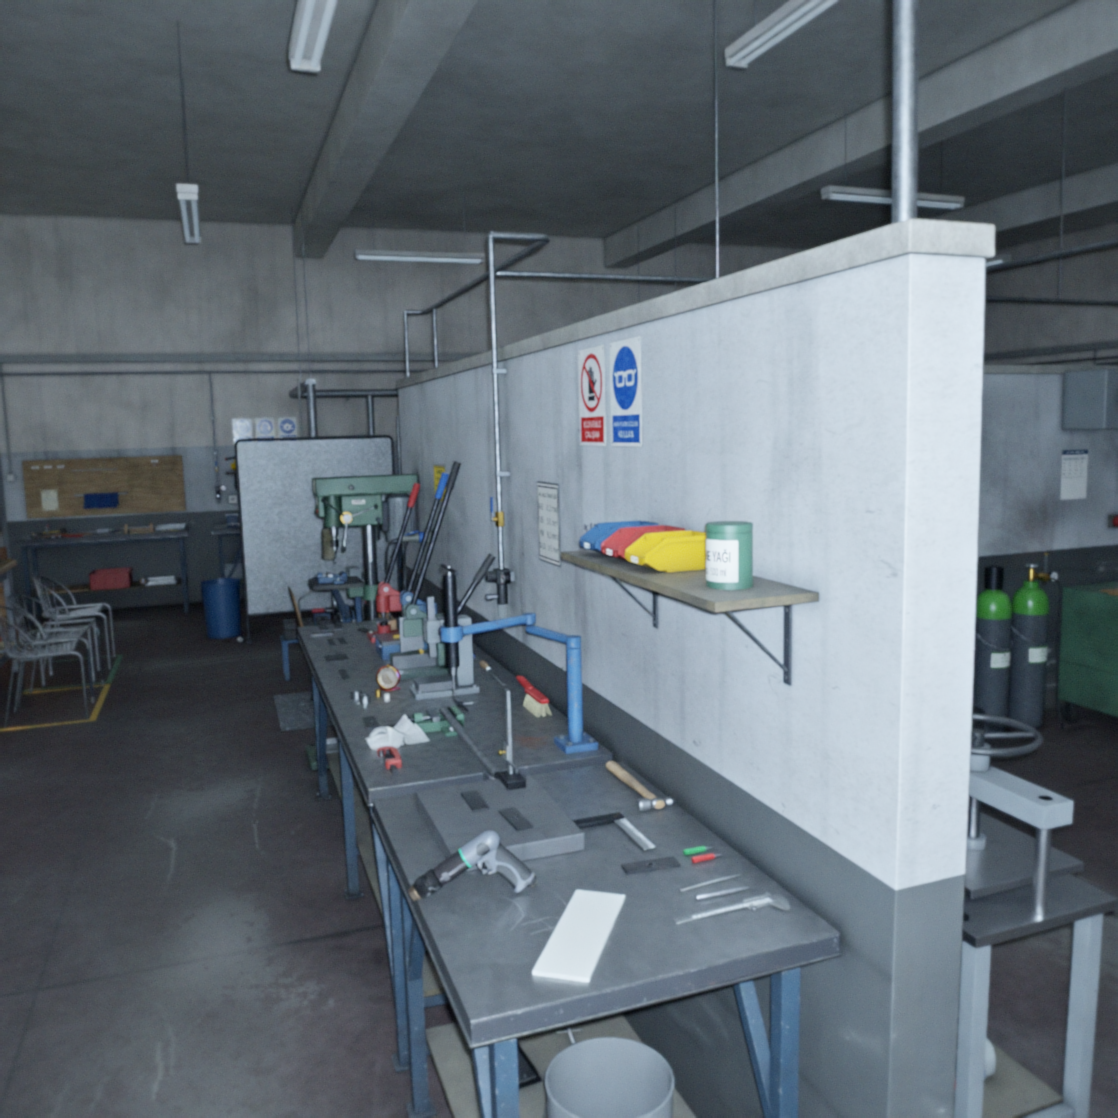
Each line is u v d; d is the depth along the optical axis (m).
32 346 9.591
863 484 1.610
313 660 3.946
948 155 8.214
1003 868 2.058
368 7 5.089
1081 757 4.974
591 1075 2.056
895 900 1.600
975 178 9.016
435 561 4.904
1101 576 5.834
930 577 1.545
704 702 2.208
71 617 7.422
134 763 5.259
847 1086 1.762
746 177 8.463
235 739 5.646
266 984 3.097
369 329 10.725
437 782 2.558
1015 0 5.148
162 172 8.137
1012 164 8.530
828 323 1.670
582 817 2.283
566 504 2.997
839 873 1.747
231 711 6.228
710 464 2.106
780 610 1.879
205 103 6.483
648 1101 2.031
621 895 1.878
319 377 10.598
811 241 12.049
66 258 9.606
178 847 4.160
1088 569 5.789
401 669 3.680
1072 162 8.480
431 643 3.374
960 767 1.614
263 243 10.237
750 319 1.910
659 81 6.319
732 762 2.102
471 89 6.383
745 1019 1.912
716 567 1.805
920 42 5.725
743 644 2.023
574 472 2.911
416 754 2.761
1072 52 5.206
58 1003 3.002
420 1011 2.444
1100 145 7.951
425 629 3.373
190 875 3.889
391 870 2.594
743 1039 2.134
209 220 10.011
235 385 10.305
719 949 1.687
